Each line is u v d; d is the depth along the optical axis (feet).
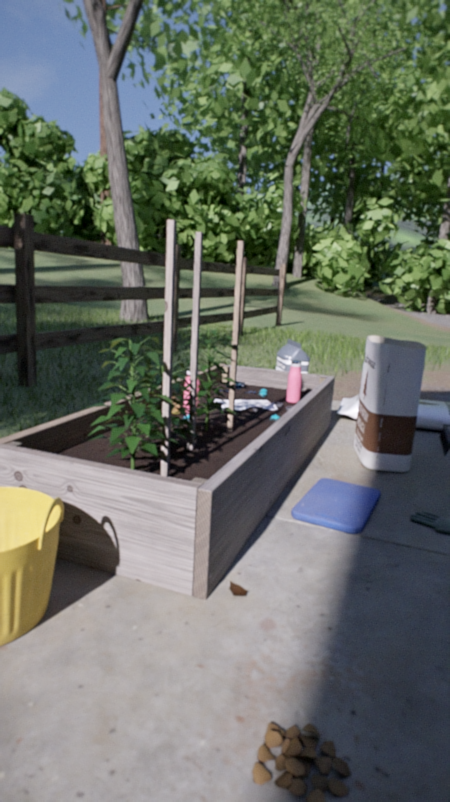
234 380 6.691
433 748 2.981
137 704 3.178
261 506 5.612
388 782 2.759
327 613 4.171
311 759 2.839
